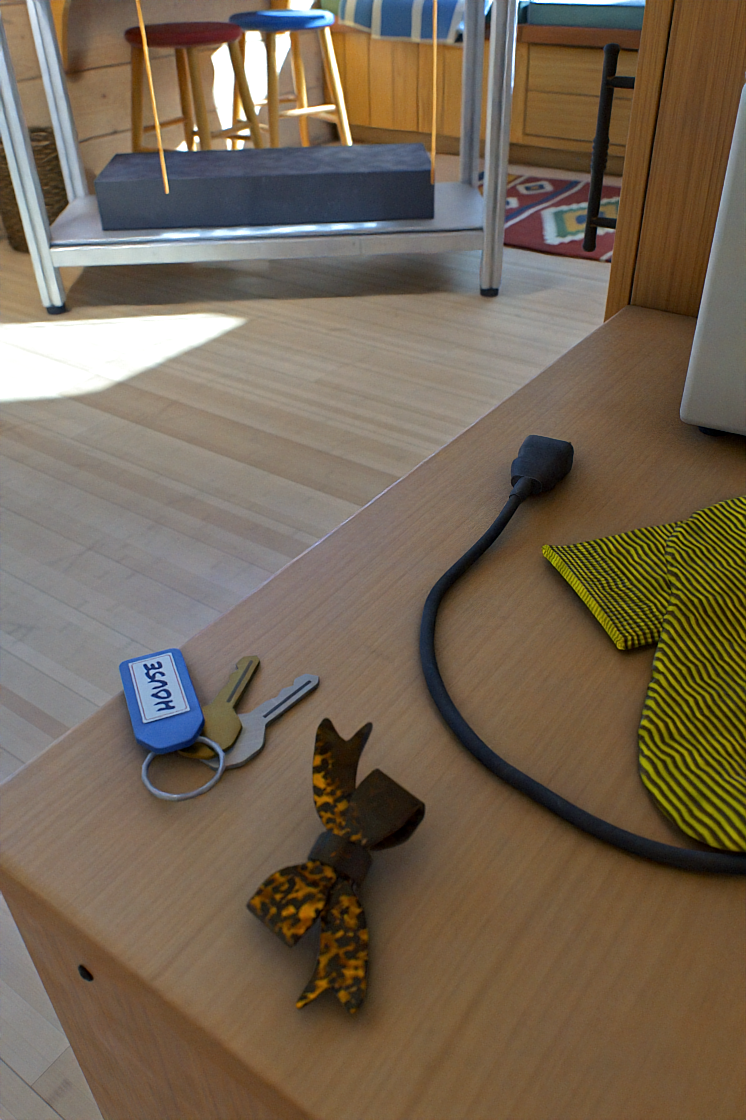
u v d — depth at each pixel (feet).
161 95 8.671
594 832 0.948
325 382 5.319
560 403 1.789
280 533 4.040
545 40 8.698
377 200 6.211
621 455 1.616
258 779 1.030
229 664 1.188
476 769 1.035
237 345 5.799
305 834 0.967
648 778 1.004
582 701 1.120
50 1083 2.157
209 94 9.138
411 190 6.185
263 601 1.295
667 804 0.970
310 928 0.842
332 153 6.560
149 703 1.099
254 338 5.889
